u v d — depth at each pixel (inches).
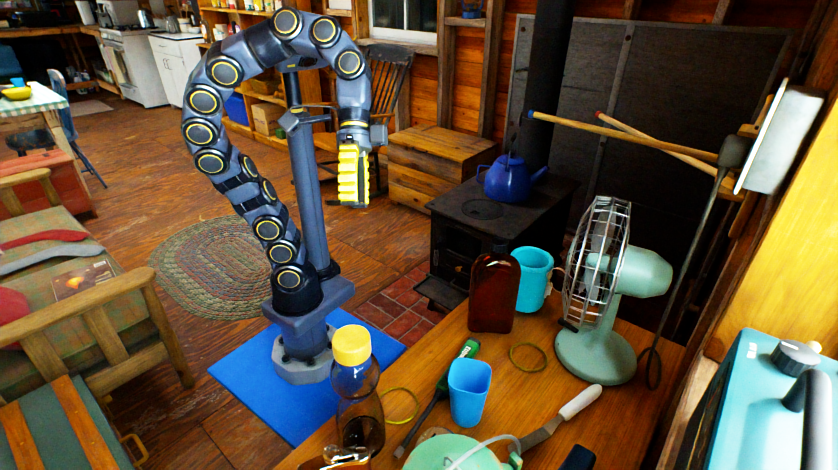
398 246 105.31
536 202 73.62
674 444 17.59
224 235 109.09
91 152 160.16
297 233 33.23
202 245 104.98
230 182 28.14
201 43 170.12
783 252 17.62
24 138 121.23
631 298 88.34
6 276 68.34
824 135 15.37
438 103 121.83
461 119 125.90
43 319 49.50
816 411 10.27
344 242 106.77
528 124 74.97
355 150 21.71
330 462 20.33
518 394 28.42
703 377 20.56
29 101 110.26
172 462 58.27
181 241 106.49
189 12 203.58
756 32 70.50
